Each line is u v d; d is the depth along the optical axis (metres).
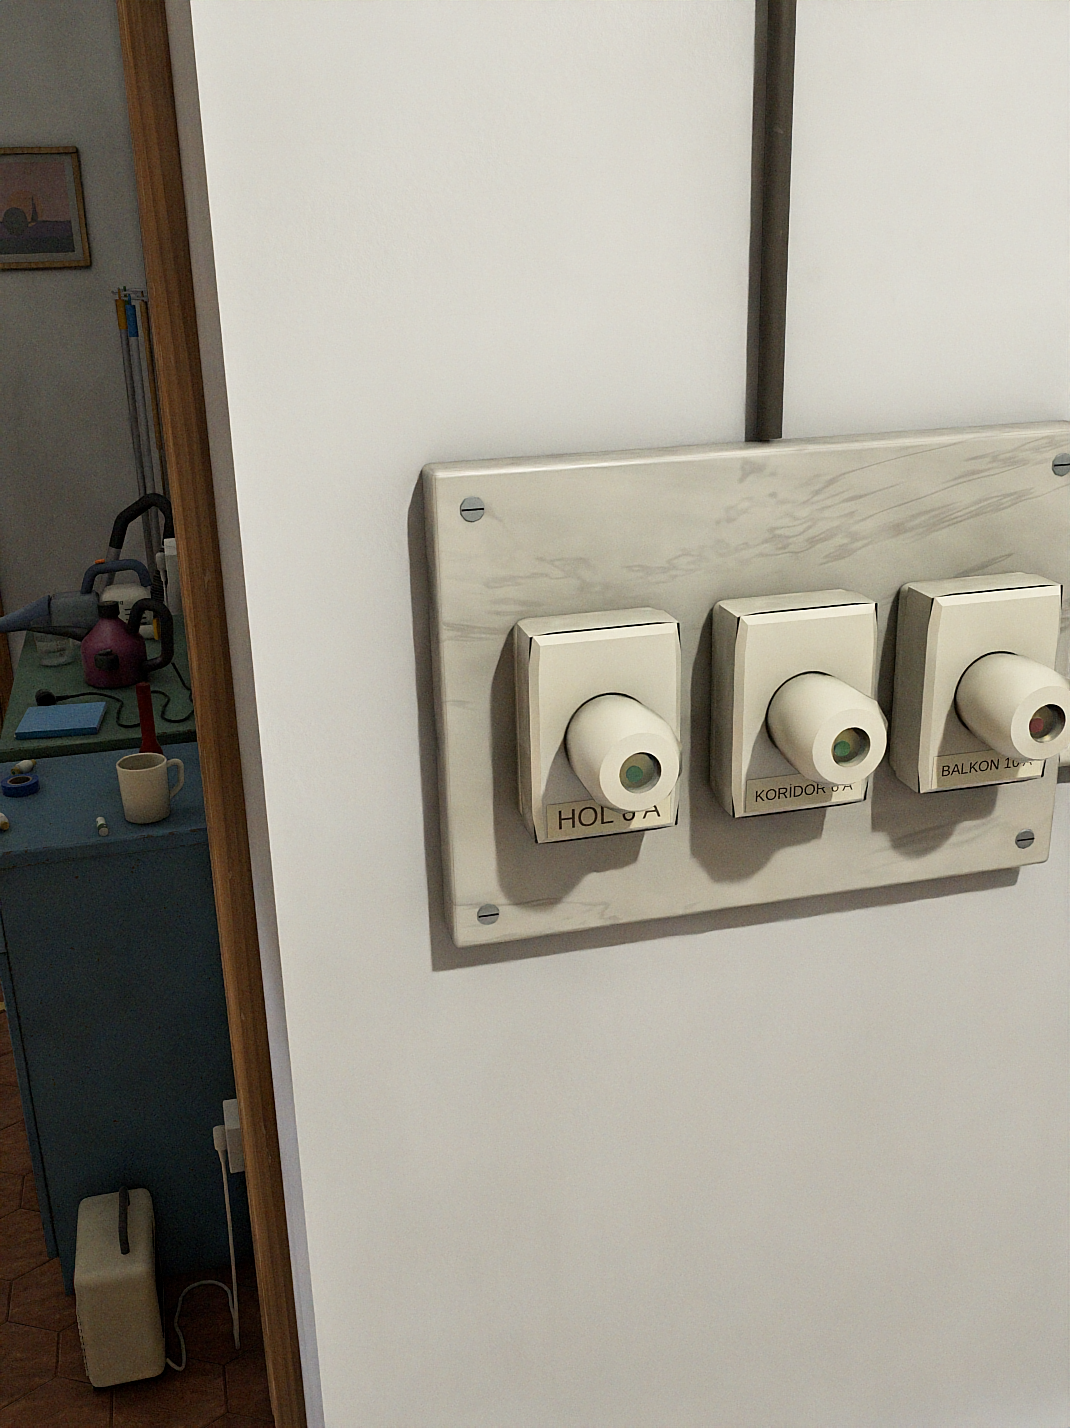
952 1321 0.781
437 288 0.538
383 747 0.592
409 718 0.591
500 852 0.596
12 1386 2.371
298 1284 0.872
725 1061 0.687
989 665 0.576
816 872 0.639
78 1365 2.410
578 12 0.519
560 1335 0.716
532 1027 0.654
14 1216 2.769
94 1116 2.463
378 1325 0.686
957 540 0.602
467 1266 0.688
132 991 2.406
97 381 4.610
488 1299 0.698
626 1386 0.738
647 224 0.550
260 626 0.563
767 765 0.577
